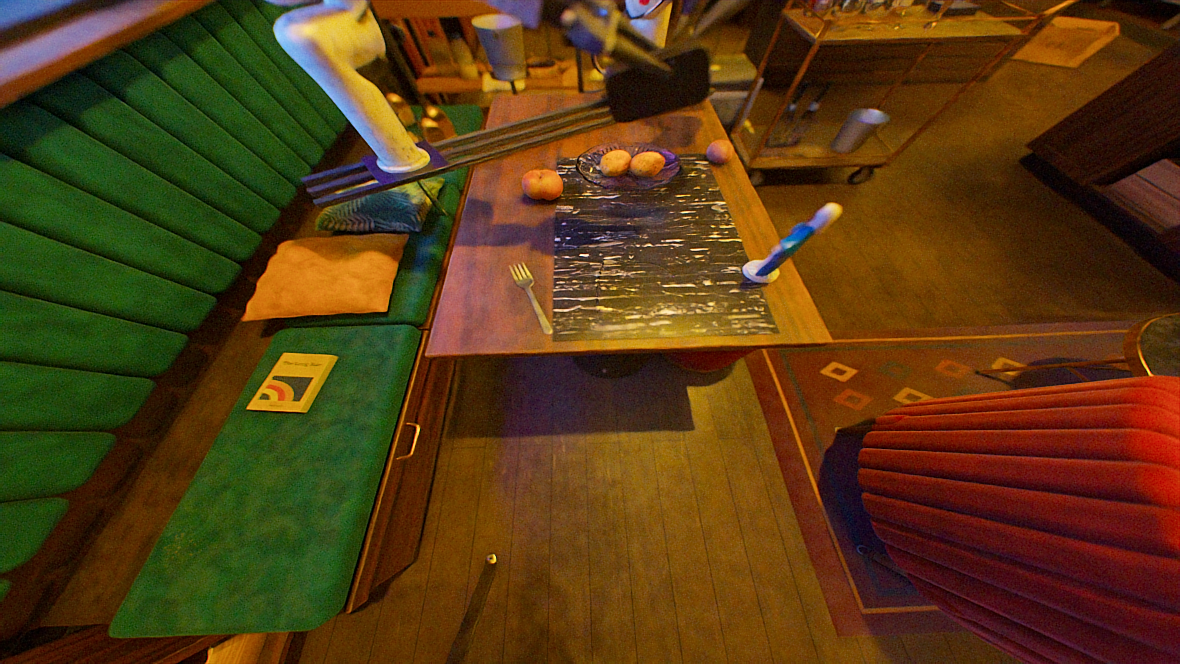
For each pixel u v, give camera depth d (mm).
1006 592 550
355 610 892
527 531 987
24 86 563
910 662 824
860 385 1222
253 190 1003
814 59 2394
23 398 571
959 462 643
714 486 1047
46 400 595
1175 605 381
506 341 549
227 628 557
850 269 1541
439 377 1089
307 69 571
